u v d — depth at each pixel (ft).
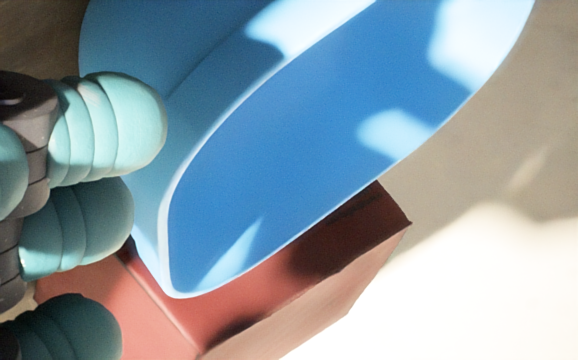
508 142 1.984
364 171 1.106
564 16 2.114
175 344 1.112
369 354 1.786
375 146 1.113
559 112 2.026
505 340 1.833
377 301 1.824
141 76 0.818
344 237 1.203
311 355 1.770
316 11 0.794
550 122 2.015
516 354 1.826
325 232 1.199
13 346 0.654
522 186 1.953
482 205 1.925
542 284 1.884
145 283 1.108
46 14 0.896
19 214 0.596
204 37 0.800
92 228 0.657
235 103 0.785
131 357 1.169
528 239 1.913
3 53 0.898
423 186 1.922
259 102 1.107
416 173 1.930
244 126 1.102
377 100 1.123
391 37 1.123
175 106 0.801
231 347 1.137
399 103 1.121
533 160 1.977
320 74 1.123
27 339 0.661
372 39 1.126
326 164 1.105
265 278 1.152
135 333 1.148
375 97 1.124
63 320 0.672
